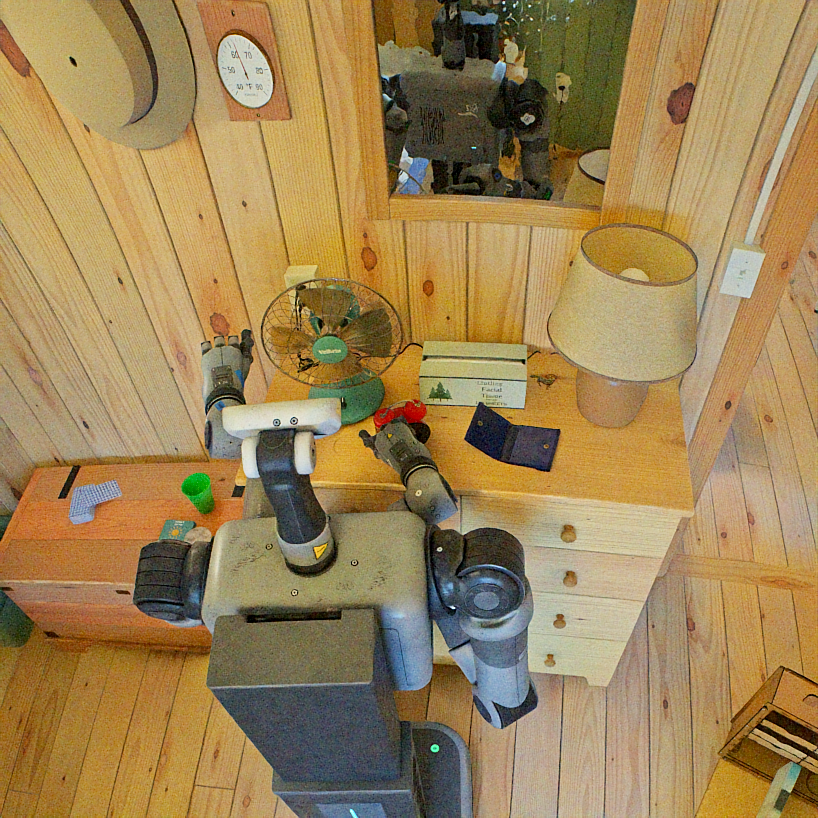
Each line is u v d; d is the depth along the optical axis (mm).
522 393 1378
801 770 2025
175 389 1689
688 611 2264
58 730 2090
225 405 945
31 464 1977
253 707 768
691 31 873
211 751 2067
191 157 1090
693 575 2322
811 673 2178
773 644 2219
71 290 1369
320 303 1144
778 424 2638
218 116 1024
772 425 2634
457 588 881
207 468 1900
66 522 1835
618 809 2002
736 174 1045
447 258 1300
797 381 2761
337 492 1372
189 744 2075
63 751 2062
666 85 932
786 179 1028
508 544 898
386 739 876
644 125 991
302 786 1031
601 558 1503
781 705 1702
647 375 1165
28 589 1833
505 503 1363
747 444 2582
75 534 1816
